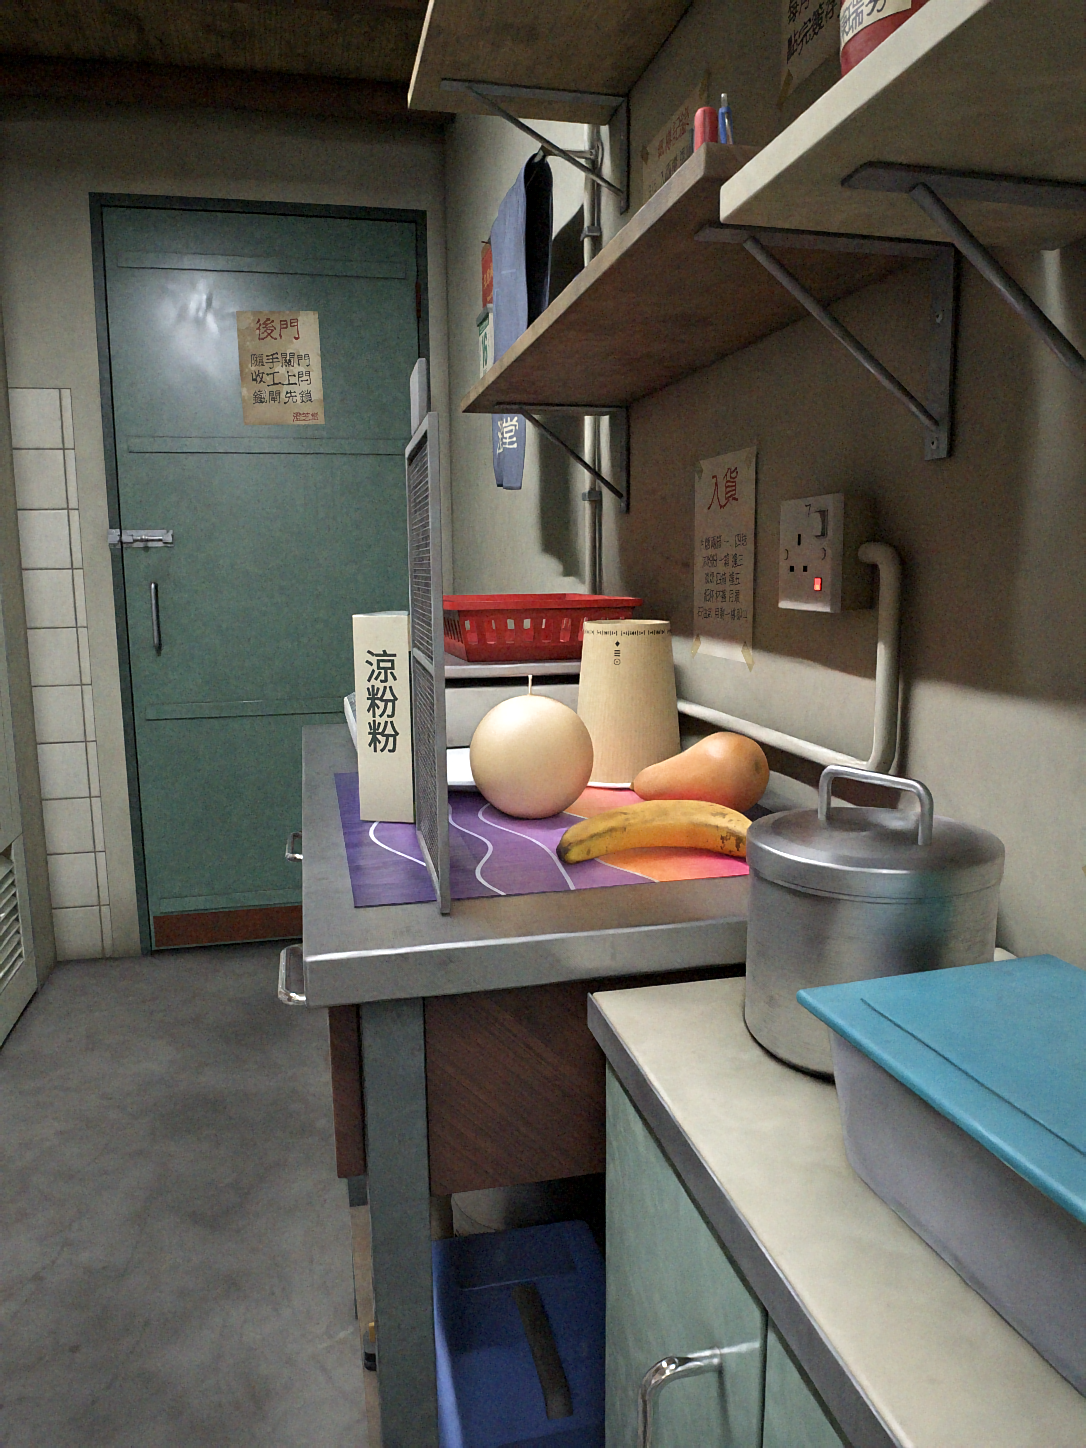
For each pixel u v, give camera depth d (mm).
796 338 852
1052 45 328
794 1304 326
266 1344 1388
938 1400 281
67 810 2727
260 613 2764
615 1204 557
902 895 434
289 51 2272
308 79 2386
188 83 2330
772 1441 365
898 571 702
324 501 2758
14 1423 1249
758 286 735
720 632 1034
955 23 320
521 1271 1023
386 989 552
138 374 2605
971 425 635
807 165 433
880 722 720
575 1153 626
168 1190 1743
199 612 2728
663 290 745
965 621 651
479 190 2219
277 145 2594
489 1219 1221
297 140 2603
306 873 688
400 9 1979
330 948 551
